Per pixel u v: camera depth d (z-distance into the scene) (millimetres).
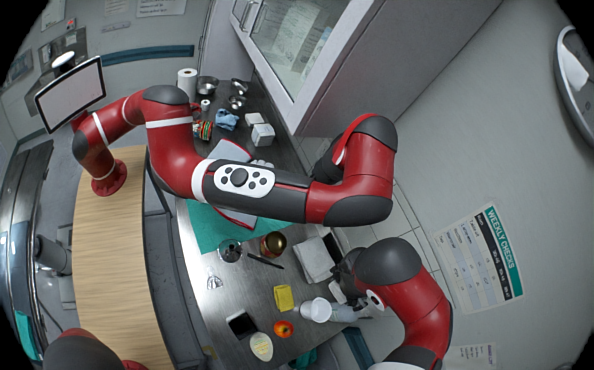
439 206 439
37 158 334
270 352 543
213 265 640
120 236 516
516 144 235
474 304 340
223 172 290
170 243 1214
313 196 261
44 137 781
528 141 205
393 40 238
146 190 1415
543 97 136
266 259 742
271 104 1128
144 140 1617
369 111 418
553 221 161
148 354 359
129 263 492
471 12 161
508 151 256
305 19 296
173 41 1315
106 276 416
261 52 481
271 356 535
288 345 589
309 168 915
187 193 318
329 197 257
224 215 741
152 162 306
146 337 392
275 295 670
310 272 728
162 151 294
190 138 334
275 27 397
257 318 605
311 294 739
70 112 239
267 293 671
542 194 189
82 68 196
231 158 863
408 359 144
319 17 264
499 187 290
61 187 876
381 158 268
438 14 182
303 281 757
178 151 311
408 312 216
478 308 327
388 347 624
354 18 201
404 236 541
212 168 297
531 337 142
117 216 540
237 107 1097
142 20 880
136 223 574
